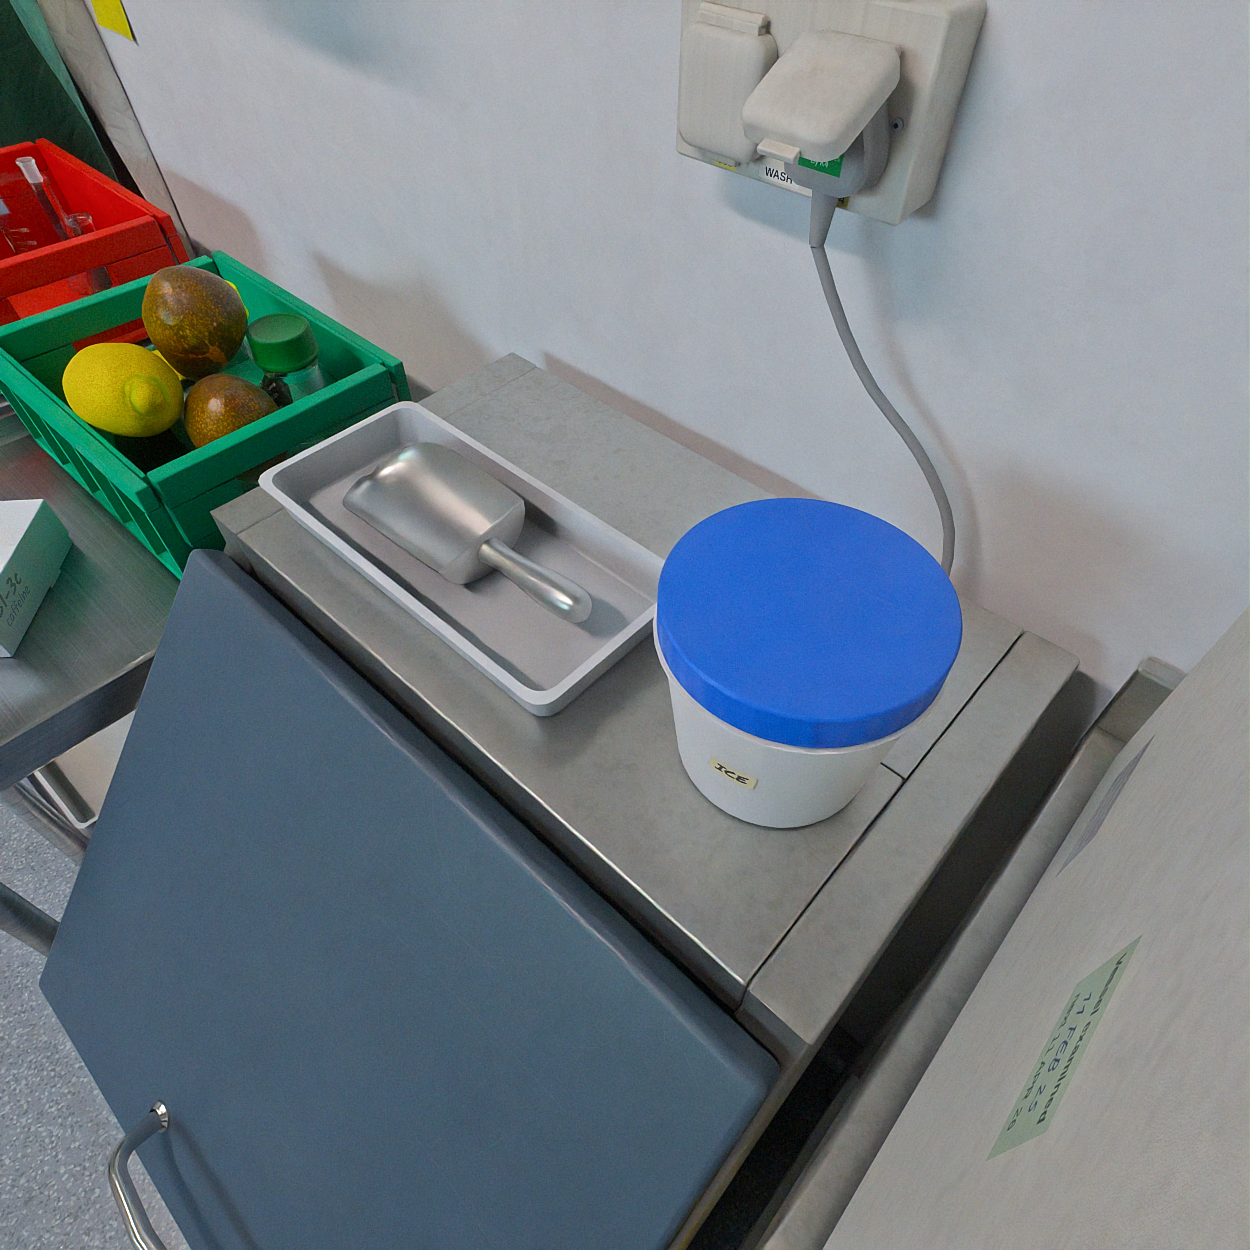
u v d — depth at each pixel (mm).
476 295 745
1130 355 401
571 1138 398
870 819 412
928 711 338
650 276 585
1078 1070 163
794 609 346
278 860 514
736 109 415
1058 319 414
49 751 599
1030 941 324
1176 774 267
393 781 462
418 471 571
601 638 487
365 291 882
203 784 555
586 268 626
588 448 612
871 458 541
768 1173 1118
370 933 472
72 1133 1155
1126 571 465
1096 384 419
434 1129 445
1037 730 578
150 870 587
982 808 666
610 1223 387
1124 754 442
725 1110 356
